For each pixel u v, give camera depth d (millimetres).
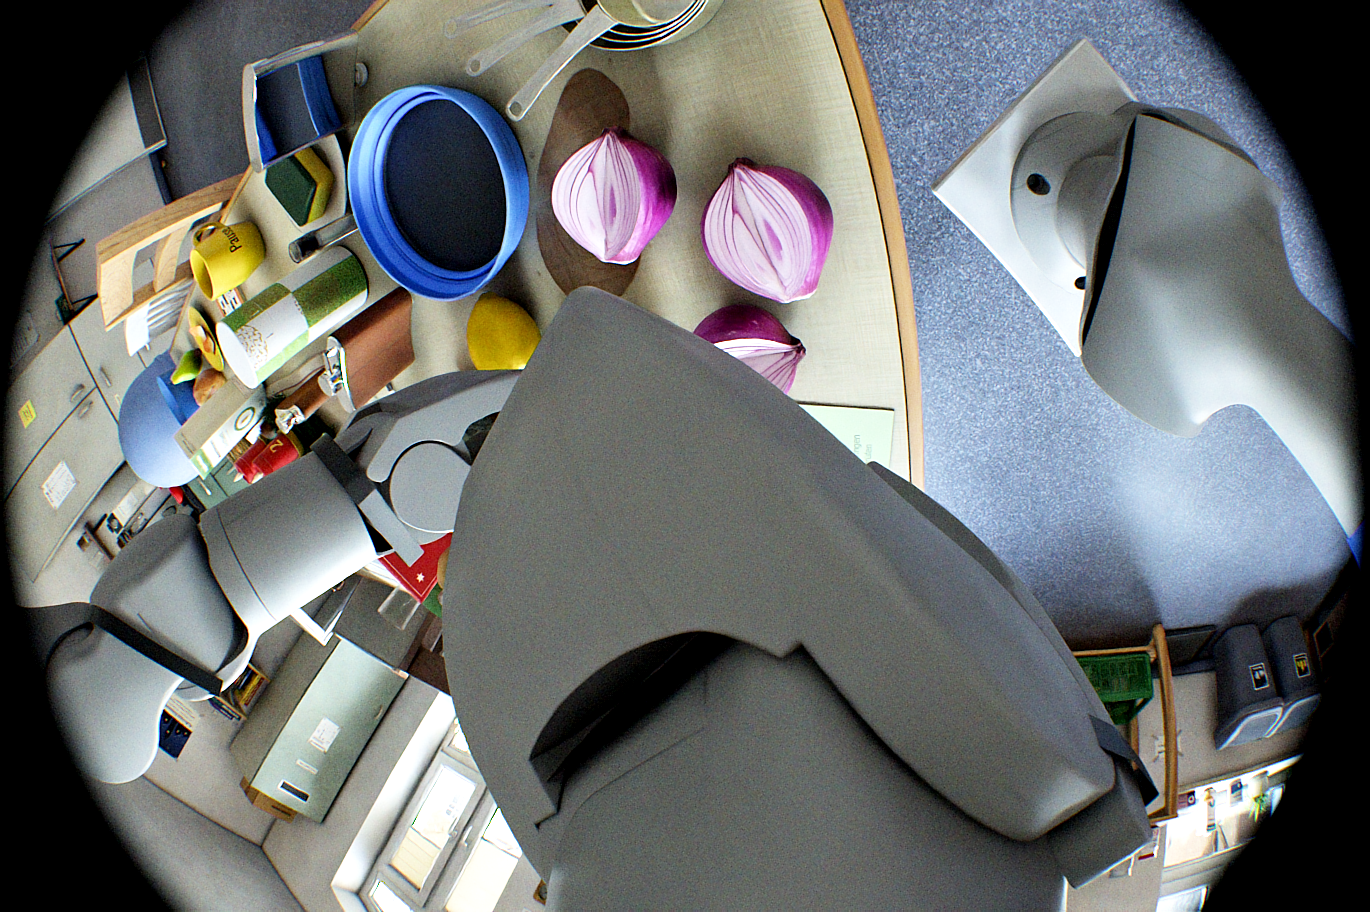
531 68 243
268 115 200
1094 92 135
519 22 219
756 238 245
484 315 346
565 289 358
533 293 371
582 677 57
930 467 1220
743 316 279
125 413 868
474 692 75
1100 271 151
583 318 75
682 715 51
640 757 52
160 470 990
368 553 207
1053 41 469
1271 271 58
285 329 342
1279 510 720
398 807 2191
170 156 1303
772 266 254
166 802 1180
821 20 181
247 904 999
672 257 314
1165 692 1021
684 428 51
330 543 185
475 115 245
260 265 469
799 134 232
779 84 215
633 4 196
